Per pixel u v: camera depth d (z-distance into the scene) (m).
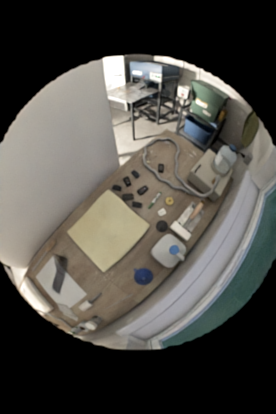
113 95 1.617
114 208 0.969
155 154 1.156
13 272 1.501
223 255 0.522
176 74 1.468
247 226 0.556
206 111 1.547
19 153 0.411
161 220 0.969
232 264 0.455
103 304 0.792
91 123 0.651
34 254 0.957
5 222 0.512
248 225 0.559
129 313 0.778
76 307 0.768
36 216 0.763
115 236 0.912
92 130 0.695
